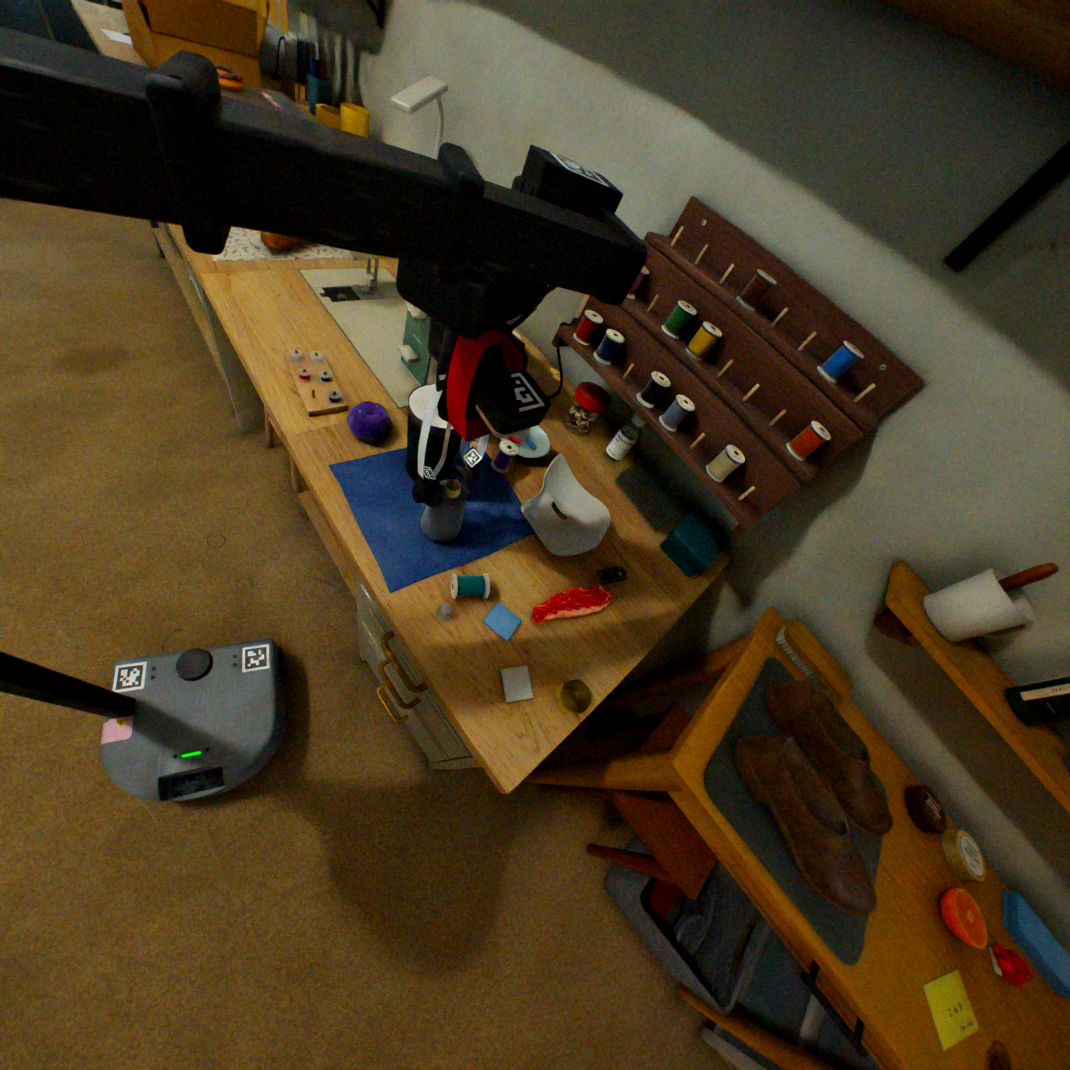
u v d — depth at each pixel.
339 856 0.828
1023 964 0.447
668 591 0.647
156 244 1.687
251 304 0.654
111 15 1.004
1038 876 0.528
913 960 0.433
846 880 0.421
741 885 0.510
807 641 0.639
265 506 1.220
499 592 0.531
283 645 1.029
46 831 0.657
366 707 1.028
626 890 0.890
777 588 0.713
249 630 1.014
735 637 0.825
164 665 0.774
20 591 0.840
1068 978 0.475
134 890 0.666
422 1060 0.683
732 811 0.461
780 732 0.556
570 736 1.190
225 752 0.739
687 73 0.489
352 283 0.801
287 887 0.763
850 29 0.365
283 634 1.044
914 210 0.394
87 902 0.631
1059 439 0.377
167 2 0.727
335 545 1.142
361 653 1.041
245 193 0.123
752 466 0.528
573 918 0.920
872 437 0.516
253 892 0.737
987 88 0.318
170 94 0.092
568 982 0.839
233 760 0.737
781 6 0.394
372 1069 0.651
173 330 1.450
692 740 0.502
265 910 0.728
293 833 0.820
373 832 0.879
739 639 0.771
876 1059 0.434
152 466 1.138
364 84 0.976
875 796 0.505
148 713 0.719
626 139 0.586
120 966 0.604
